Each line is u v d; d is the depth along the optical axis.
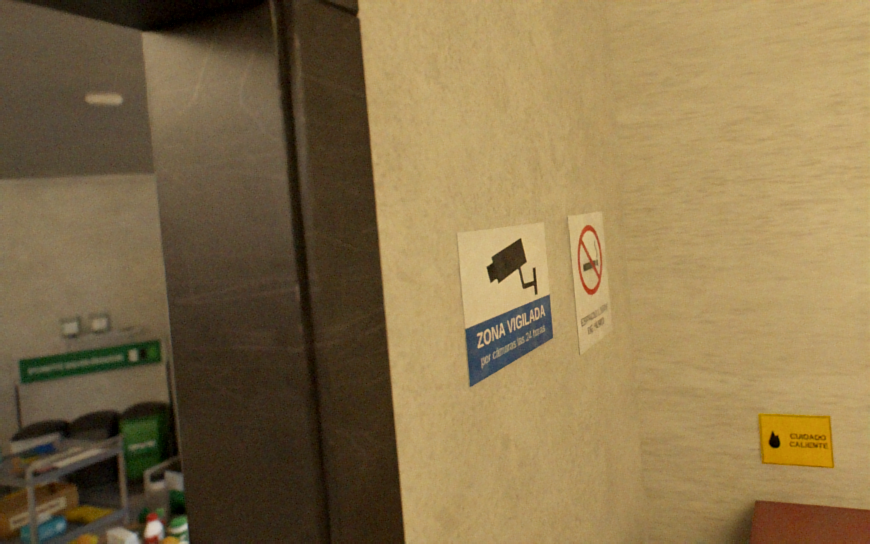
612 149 1.055
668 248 1.063
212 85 0.397
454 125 0.572
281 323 0.386
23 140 2.985
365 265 0.423
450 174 0.559
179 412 0.421
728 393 1.039
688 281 1.054
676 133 1.050
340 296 0.398
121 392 4.756
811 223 0.981
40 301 4.538
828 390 0.984
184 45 0.404
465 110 0.593
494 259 0.622
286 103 0.382
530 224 0.710
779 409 1.011
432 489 0.499
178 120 0.409
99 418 4.467
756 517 0.955
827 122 0.966
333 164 0.401
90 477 4.433
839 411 0.979
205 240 0.405
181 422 0.421
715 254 1.036
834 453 0.985
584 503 0.814
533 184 0.731
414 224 0.502
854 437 0.973
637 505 1.045
